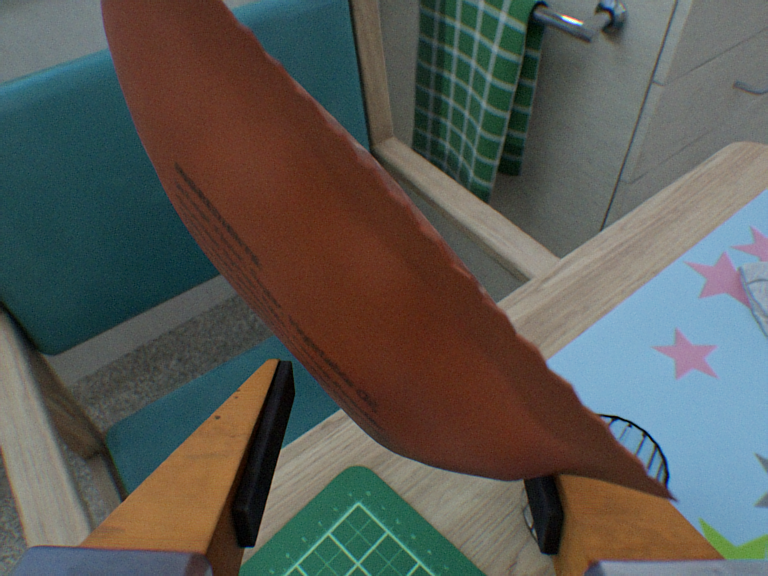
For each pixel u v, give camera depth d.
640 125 0.803
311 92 0.669
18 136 0.523
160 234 0.647
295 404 0.756
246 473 0.074
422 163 0.747
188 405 0.768
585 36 0.718
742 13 0.767
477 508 0.358
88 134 0.555
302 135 0.054
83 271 0.617
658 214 0.528
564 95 0.883
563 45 0.840
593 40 0.720
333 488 0.368
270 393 0.088
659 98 0.761
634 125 0.809
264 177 0.062
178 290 0.706
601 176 0.901
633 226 0.519
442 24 0.902
